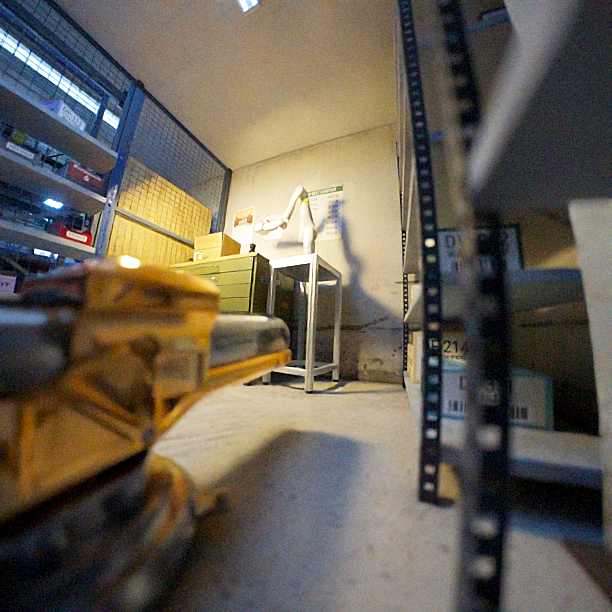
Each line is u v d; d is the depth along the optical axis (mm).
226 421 792
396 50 1013
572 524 329
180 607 215
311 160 2174
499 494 158
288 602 231
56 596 162
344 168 2014
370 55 1360
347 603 232
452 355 1033
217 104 1759
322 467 534
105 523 228
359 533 337
